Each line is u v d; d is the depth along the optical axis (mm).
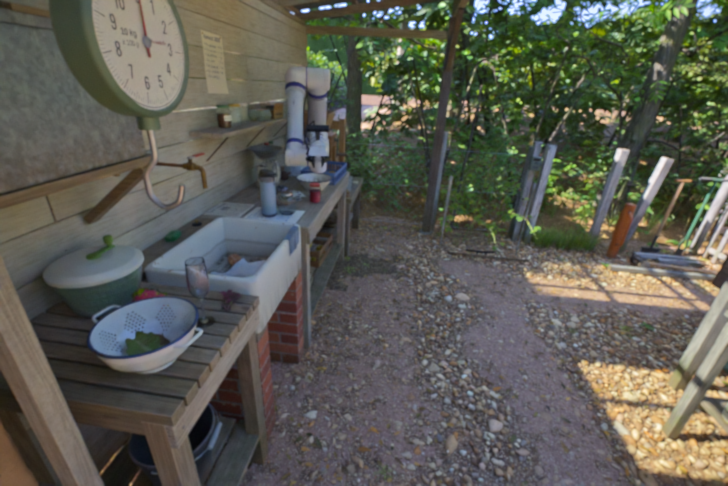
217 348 970
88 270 1000
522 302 2839
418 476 1519
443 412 1822
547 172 3589
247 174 2419
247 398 1347
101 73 320
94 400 792
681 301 2951
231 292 1195
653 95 4332
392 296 2804
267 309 1406
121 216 1351
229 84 2058
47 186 769
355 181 3668
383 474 1515
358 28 3295
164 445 815
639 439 1744
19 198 714
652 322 2671
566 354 2299
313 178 2518
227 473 1287
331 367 2075
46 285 1078
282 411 1780
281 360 2076
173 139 1611
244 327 1124
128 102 352
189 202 1782
